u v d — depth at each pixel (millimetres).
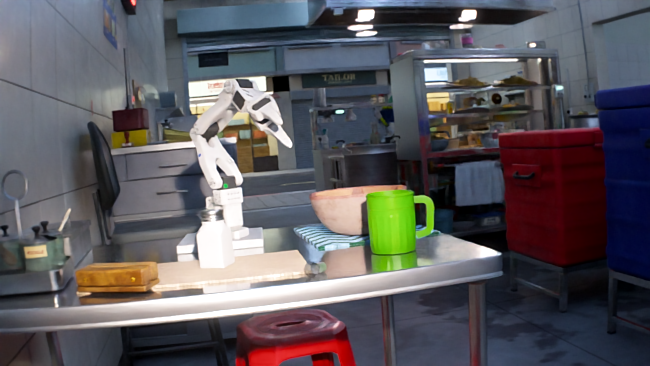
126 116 2661
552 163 2761
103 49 2726
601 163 2807
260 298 832
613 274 2381
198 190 2651
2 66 1187
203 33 8401
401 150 4548
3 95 1195
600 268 3592
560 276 2819
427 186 4178
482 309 948
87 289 833
